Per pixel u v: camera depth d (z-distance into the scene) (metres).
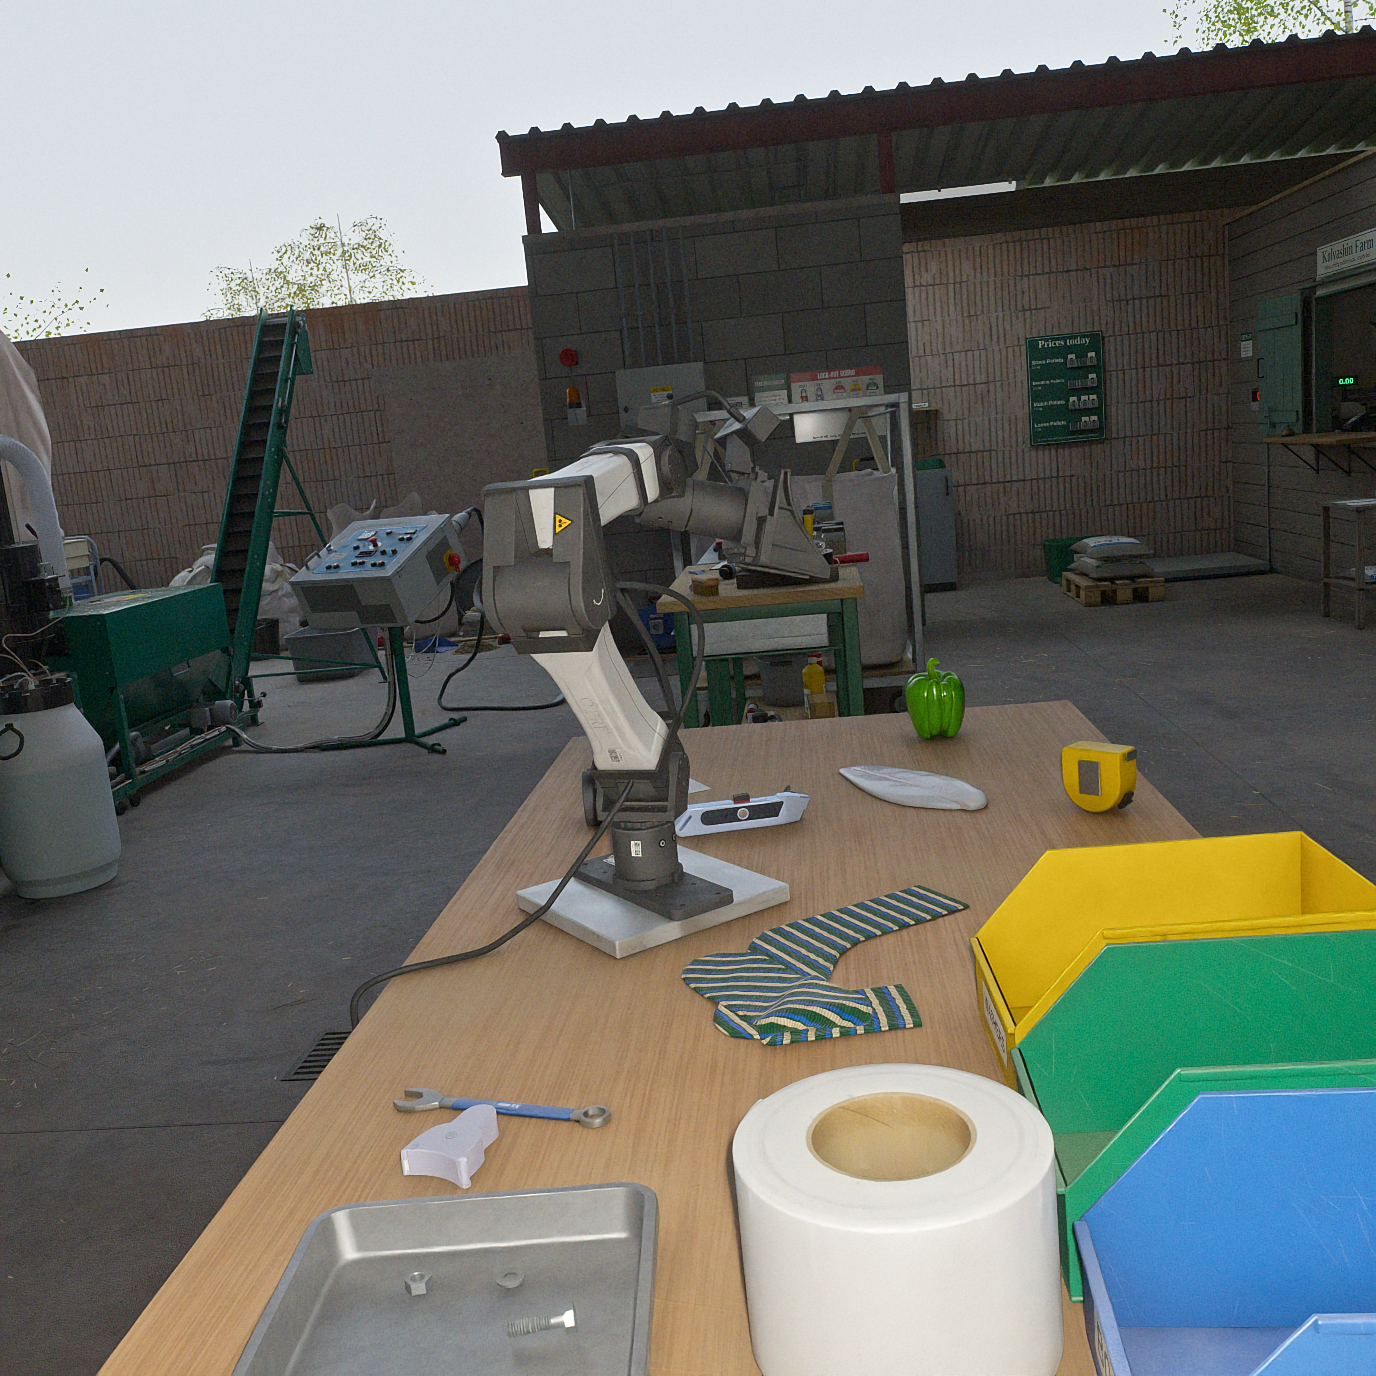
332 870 4.434
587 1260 0.743
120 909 4.237
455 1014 1.094
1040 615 8.374
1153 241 9.732
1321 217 7.958
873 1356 0.584
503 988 1.138
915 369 10.049
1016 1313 0.591
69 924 4.136
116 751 5.616
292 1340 0.687
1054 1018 0.807
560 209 9.523
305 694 8.068
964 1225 0.572
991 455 10.123
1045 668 6.674
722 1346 0.664
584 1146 0.867
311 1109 0.954
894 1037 0.978
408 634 10.034
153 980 3.594
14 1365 2.043
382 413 10.457
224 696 7.021
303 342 8.389
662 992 1.098
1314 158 9.607
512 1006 1.099
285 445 8.019
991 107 7.891
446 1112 0.931
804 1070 0.941
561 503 1.077
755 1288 0.629
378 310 10.306
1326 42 7.646
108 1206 2.474
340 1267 0.757
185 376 10.534
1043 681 6.365
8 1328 2.136
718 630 3.618
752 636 3.613
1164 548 10.146
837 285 8.068
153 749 5.973
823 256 8.042
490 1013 1.090
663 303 8.175
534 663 8.410
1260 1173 0.620
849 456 8.257
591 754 1.978
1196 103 8.462
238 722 7.124
